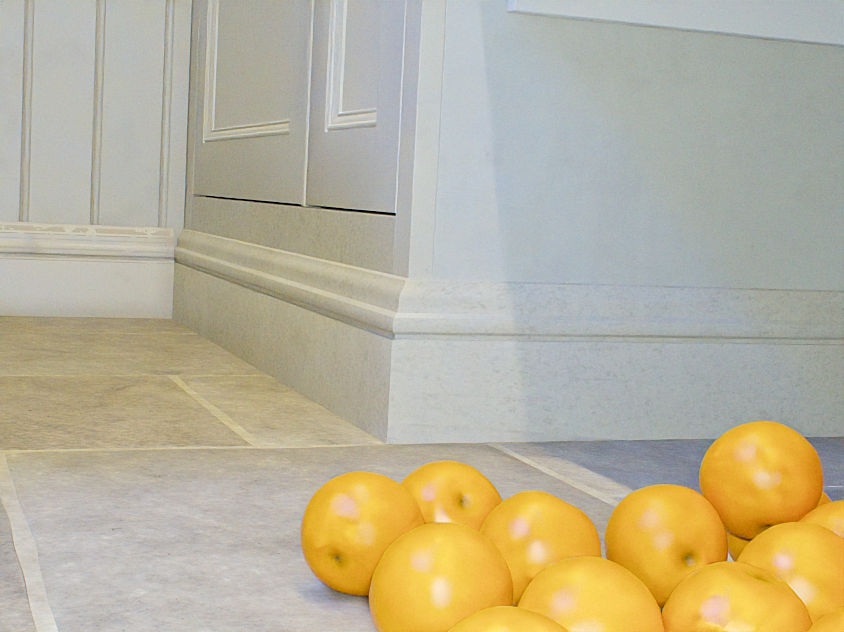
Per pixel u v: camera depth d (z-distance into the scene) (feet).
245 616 2.387
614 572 1.976
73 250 7.307
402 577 2.086
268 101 5.997
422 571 2.075
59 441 3.875
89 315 7.372
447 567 2.075
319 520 2.468
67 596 2.448
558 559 2.385
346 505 2.458
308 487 3.445
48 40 7.221
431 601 2.059
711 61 4.428
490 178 4.197
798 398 4.599
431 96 4.104
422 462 3.843
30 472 3.452
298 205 5.615
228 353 6.100
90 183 7.370
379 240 4.398
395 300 4.120
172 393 4.862
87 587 2.508
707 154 4.458
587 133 4.298
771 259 4.584
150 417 4.346
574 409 4.305
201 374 5.385
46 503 3.135
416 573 2.077
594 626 1.912
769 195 4.557
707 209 4.478
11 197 7.233
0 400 4.523
